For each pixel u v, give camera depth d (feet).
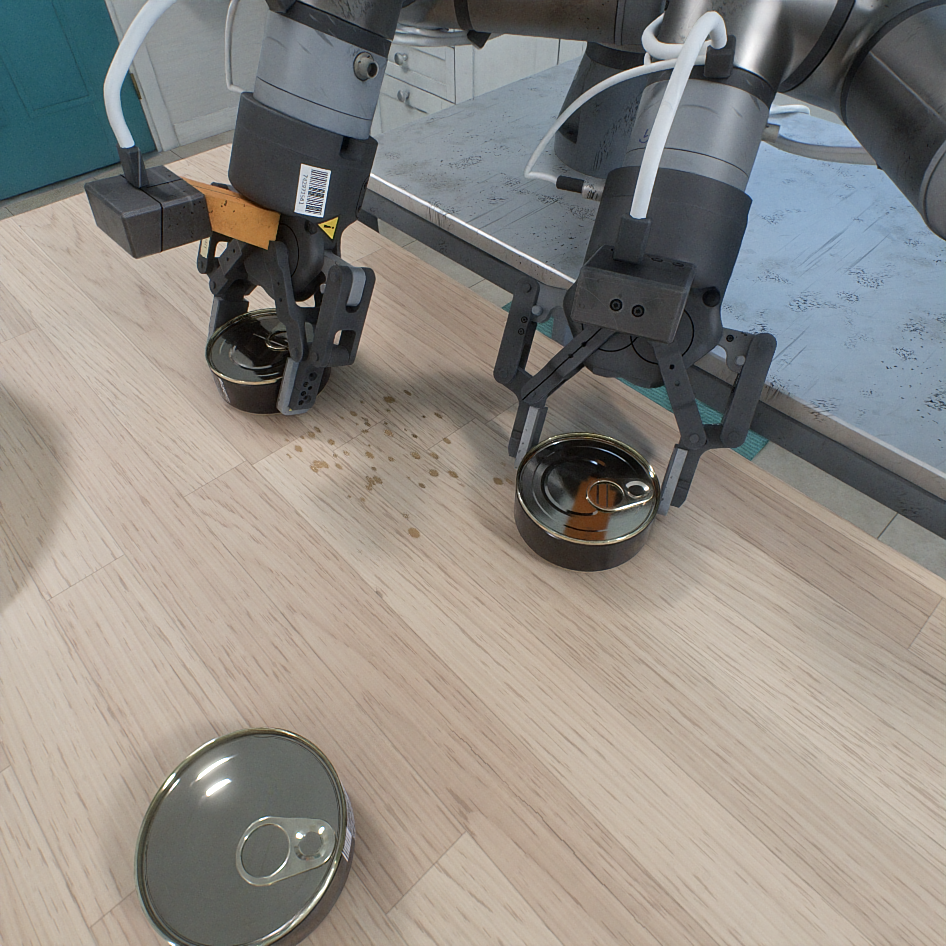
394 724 0.988
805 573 1.158
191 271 1.770
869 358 1.390
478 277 7.038
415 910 0.837
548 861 0.872
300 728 0.985
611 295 0.862
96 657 1.058
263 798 0.838
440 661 1.053
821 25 1.008
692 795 0.924
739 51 0.989
